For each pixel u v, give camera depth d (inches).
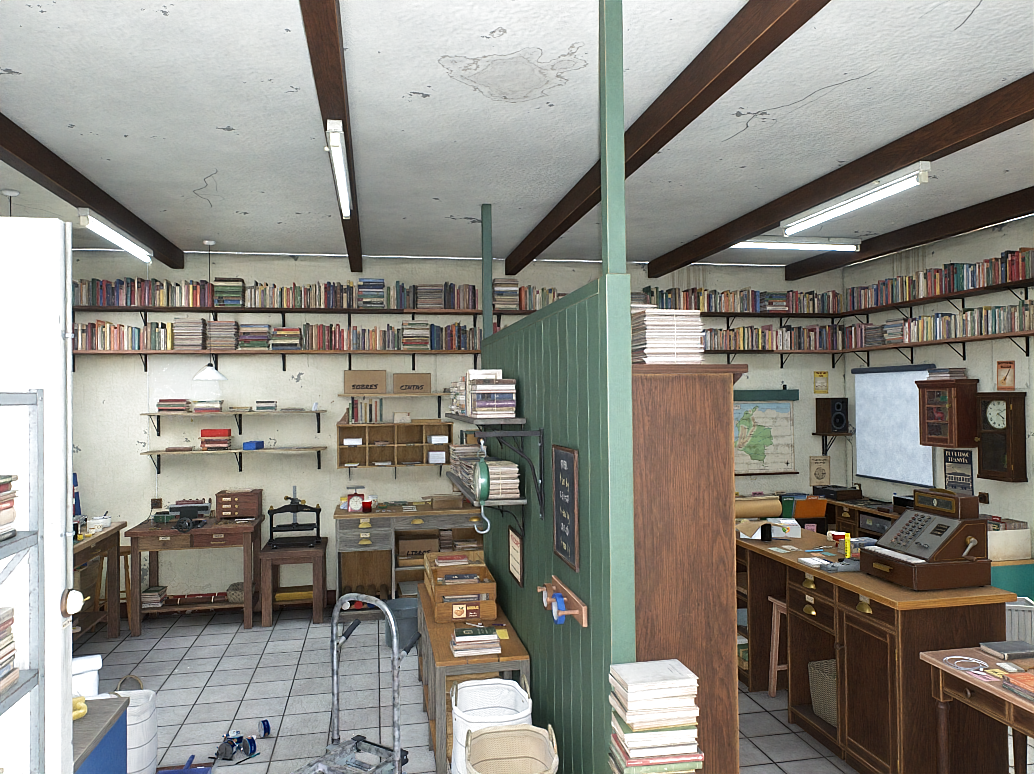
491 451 184.03
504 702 132.98
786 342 290.24
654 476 94.78
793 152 158.66
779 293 290.97
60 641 76.84
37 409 75.09
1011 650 124.06
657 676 85.51
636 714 83.78
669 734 84.11
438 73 117.77
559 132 144.87
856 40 108.41
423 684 173.29
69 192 160.95
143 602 237.74
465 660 136.94
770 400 294.90
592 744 99.73
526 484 141.69
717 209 207.06
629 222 221.43
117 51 109.04
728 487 96.68
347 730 164.30
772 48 97.57
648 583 94.41
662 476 94.98
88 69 114.84
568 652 111.76
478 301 276.13
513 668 138.61
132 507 252.56
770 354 298.22
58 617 76.68
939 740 124.11
